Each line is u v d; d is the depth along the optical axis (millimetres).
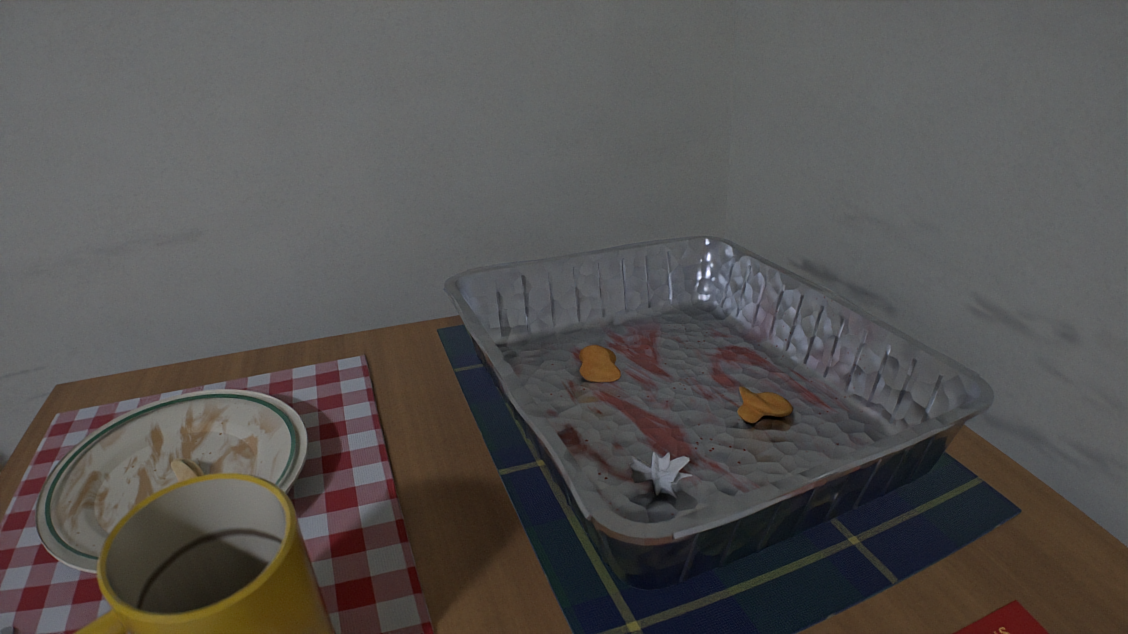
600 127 677
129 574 216
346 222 632
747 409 436
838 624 283
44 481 379
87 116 501
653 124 694
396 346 567
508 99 633
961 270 449
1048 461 386
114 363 604
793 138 621
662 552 279
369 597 308
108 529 334
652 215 742
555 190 691
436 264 683
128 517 221
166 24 495
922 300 494
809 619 285
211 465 398
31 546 320
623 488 379
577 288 568
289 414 433
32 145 489
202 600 259
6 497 364
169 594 241
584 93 655
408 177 634
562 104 653
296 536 221
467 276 531
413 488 392
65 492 350
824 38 543
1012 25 353
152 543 233
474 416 460
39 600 283
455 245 681
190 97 531
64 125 495
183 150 548
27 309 547
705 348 535
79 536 316
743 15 653
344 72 571
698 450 410
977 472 375
